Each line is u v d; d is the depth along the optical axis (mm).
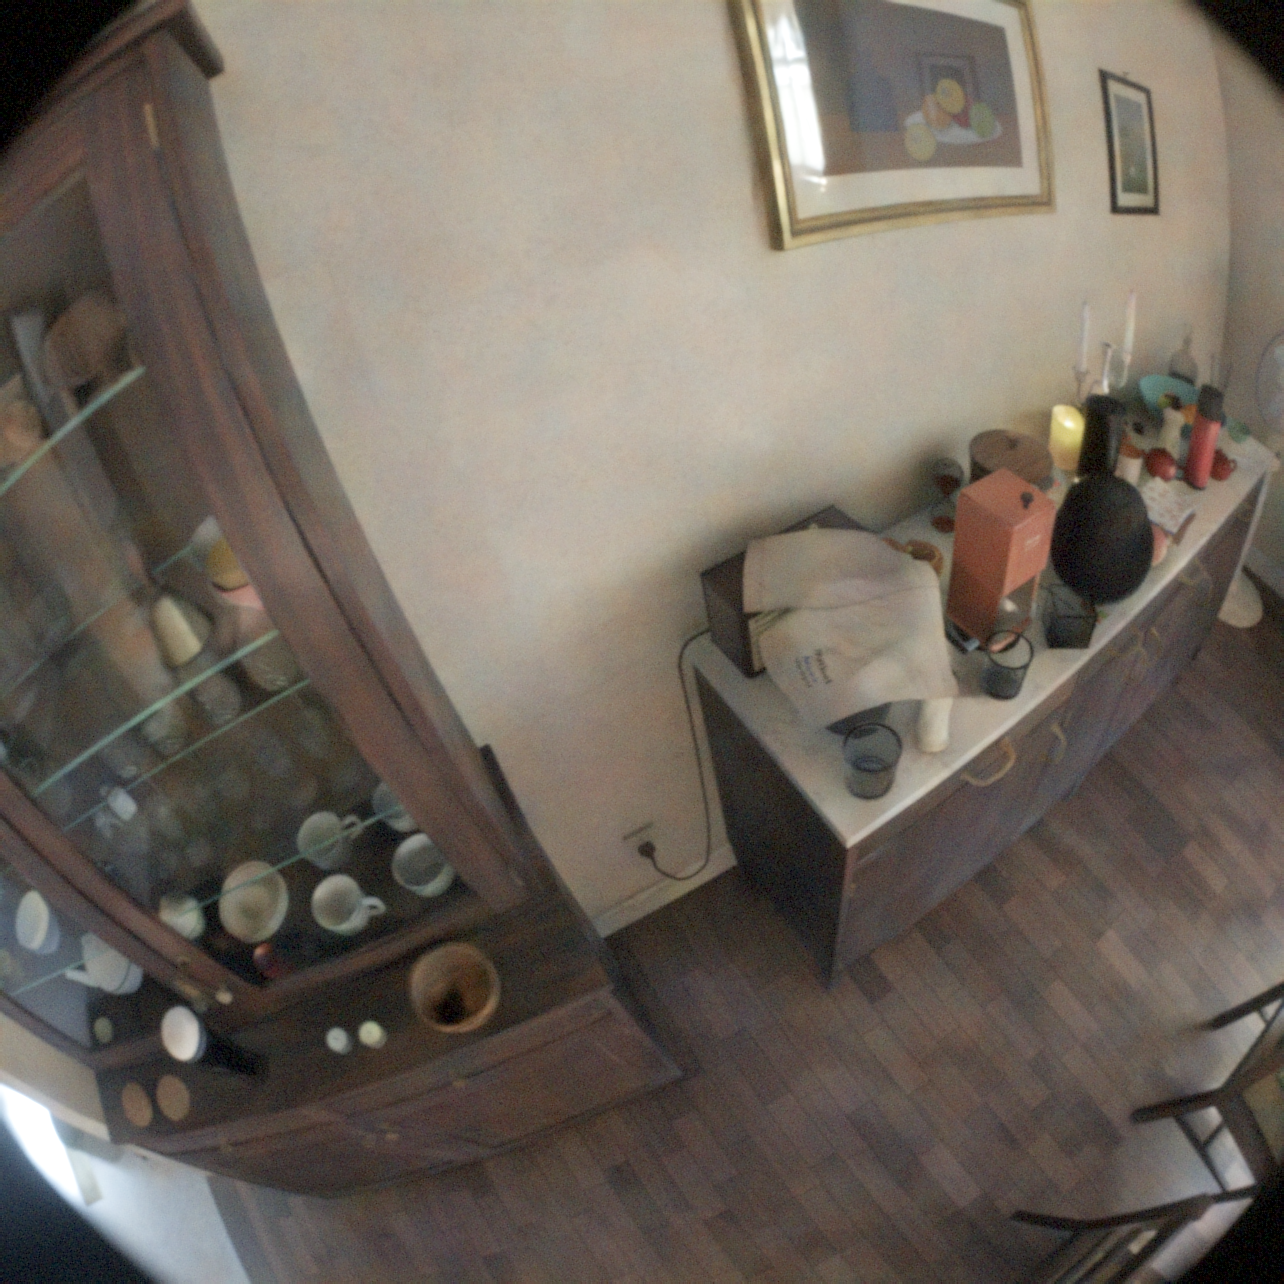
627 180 751
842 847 989
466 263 729
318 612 542
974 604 1057
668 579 1176
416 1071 772
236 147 486
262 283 588
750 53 663
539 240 754
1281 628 1921
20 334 419
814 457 1176
